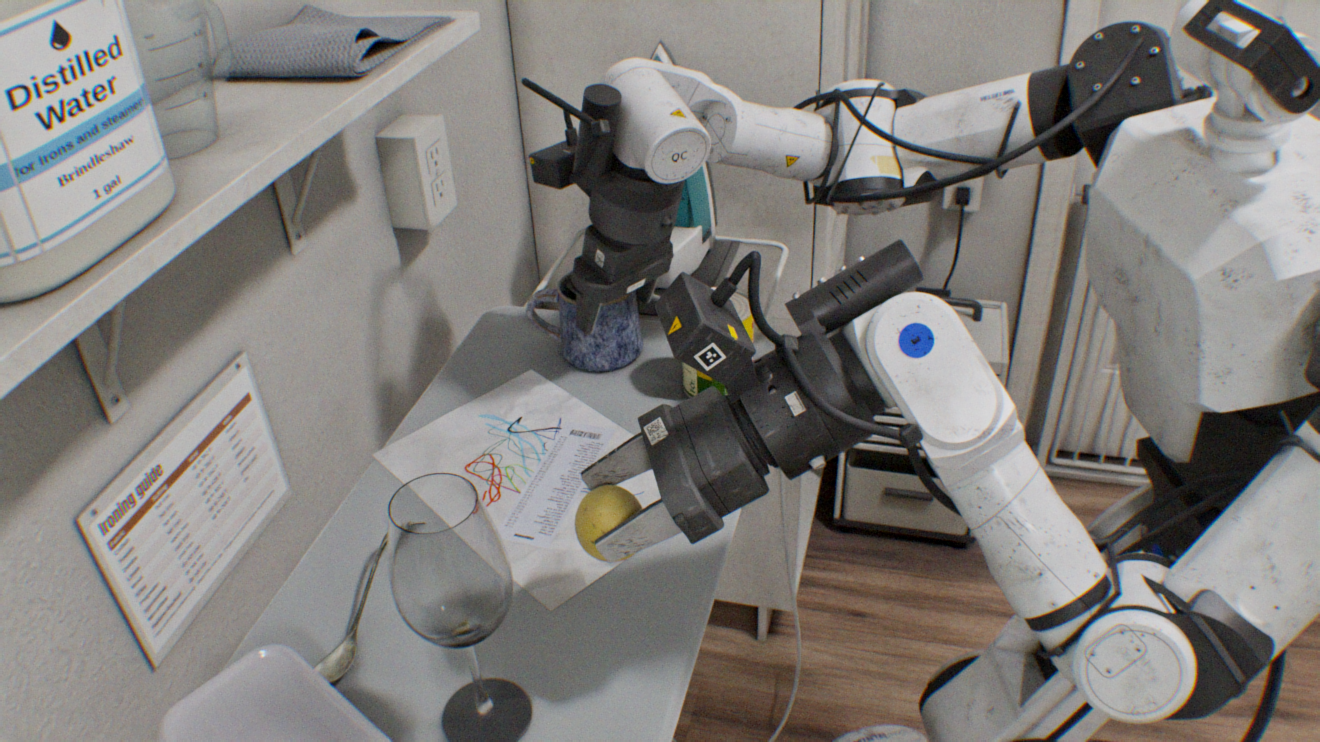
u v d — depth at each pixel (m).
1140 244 0.737
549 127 1.439
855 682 1.846
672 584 0.862
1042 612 0.656
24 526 0.660
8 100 0.441
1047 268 1.971
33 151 0.460
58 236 0.484
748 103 0.974
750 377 0.683
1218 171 0.696
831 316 0.703
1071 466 2.284
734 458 0.681
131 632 0.777
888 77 1.860
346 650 0.811
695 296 0.652
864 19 1.732
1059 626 0.652
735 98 0.967
